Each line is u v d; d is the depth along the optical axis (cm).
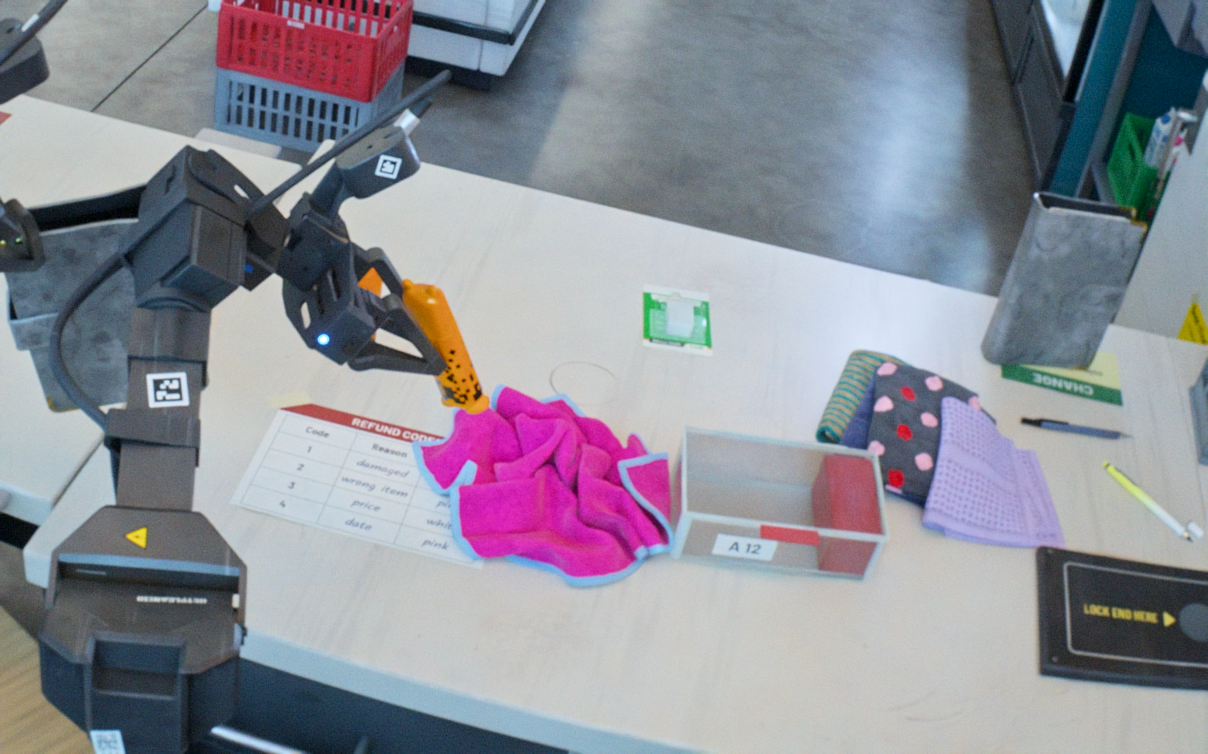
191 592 68.8
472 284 144.1
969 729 95.6
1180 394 137.1
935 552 114.0
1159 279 228.0
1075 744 93.3
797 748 94.2
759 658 102.4
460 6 373.4
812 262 154.3
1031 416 132.1
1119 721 95.1
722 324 142.2
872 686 99.9
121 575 69.7
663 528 114.0
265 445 119.2
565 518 112.8
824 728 96.0
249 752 111.6
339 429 122.2
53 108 166.3
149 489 72.7
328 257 91.3
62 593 66.9
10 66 86.2
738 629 105.1
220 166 88.4
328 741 107.7
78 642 61.8
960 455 118.9
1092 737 93.8
